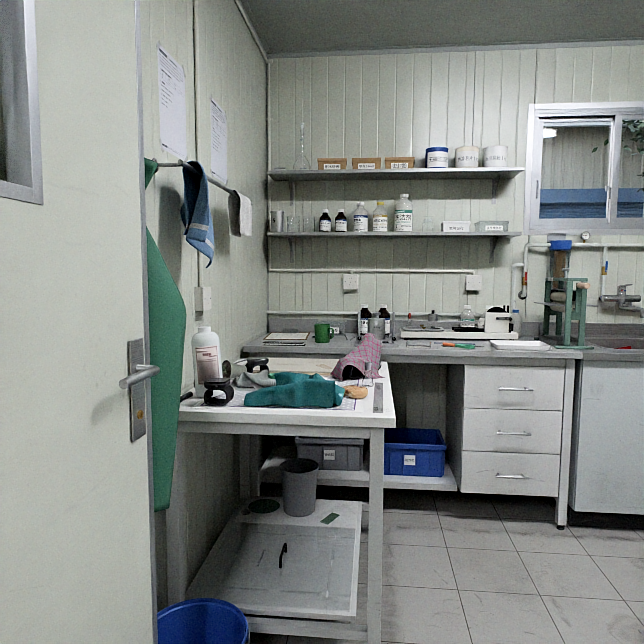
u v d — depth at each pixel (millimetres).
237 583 1658
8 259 658
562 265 2722
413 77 2799
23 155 695
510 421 2323
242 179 2400
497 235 2652
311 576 1699
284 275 2974
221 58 2051
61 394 770
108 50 879
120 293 932
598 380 2256
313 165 2897
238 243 2346
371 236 2768
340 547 1881
